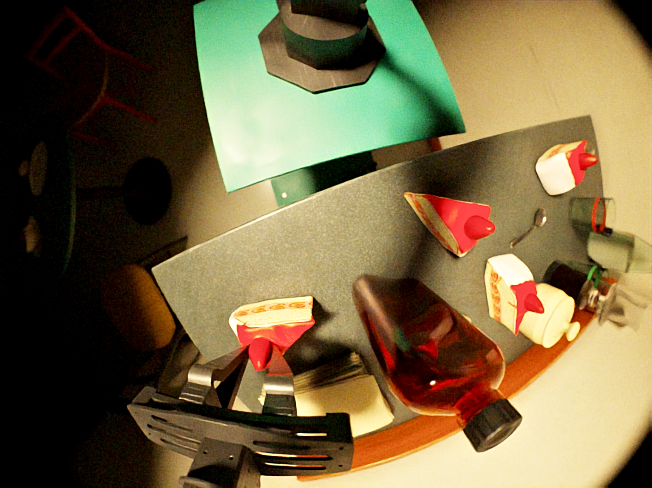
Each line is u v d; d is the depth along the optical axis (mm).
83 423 731
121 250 1052
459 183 260
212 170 1053
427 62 313
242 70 285
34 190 278
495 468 186
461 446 262
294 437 87
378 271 269
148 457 318
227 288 252
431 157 249
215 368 132
